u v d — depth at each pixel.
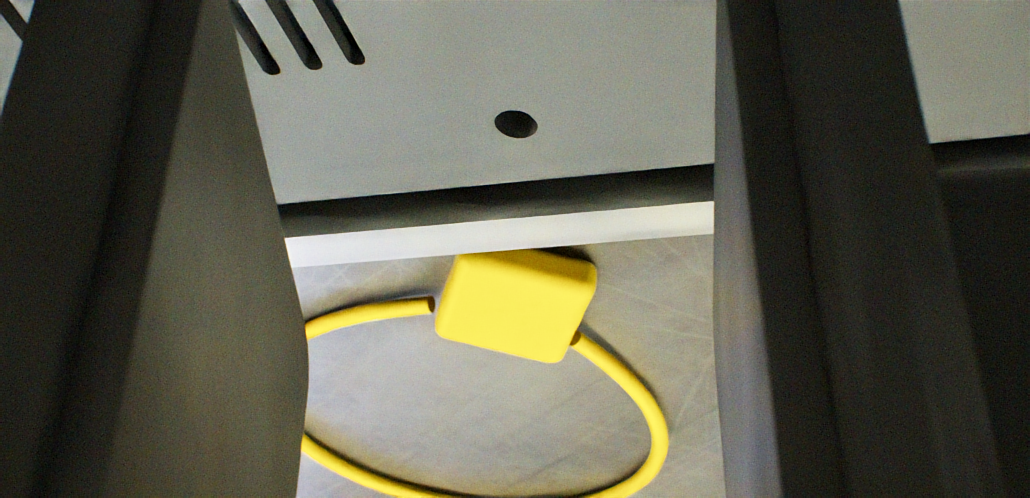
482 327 0.261
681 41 0.152
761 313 0.066
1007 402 0.070
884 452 0.059
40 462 0.062
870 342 0.063
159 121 0.075
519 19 0.152
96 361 0.066
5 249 0.068
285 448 0.095
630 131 0.162
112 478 0.063
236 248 0.085
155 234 0.070
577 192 0.173
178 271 0.074
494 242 0.177
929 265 0.065
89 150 0.072
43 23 0.078
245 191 0.088
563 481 0.309
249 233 0.088
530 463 0.305
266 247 0.092
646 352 0.272
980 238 0.076
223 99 0.084
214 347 0.080
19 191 0.070
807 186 0.068
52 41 0.077
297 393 0.099
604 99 0.159
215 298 0.080
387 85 0.162
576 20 0.151
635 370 0.277
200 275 0.078
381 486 0.315
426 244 0.179
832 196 0.067
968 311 0.074
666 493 0.308
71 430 0.064
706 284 0.255
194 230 0.077
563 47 0.154
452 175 0.171
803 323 0.065
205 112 0.080
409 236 0.178
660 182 0.170
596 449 0.298
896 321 0.063
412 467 0.312
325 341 0.282
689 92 0.157
